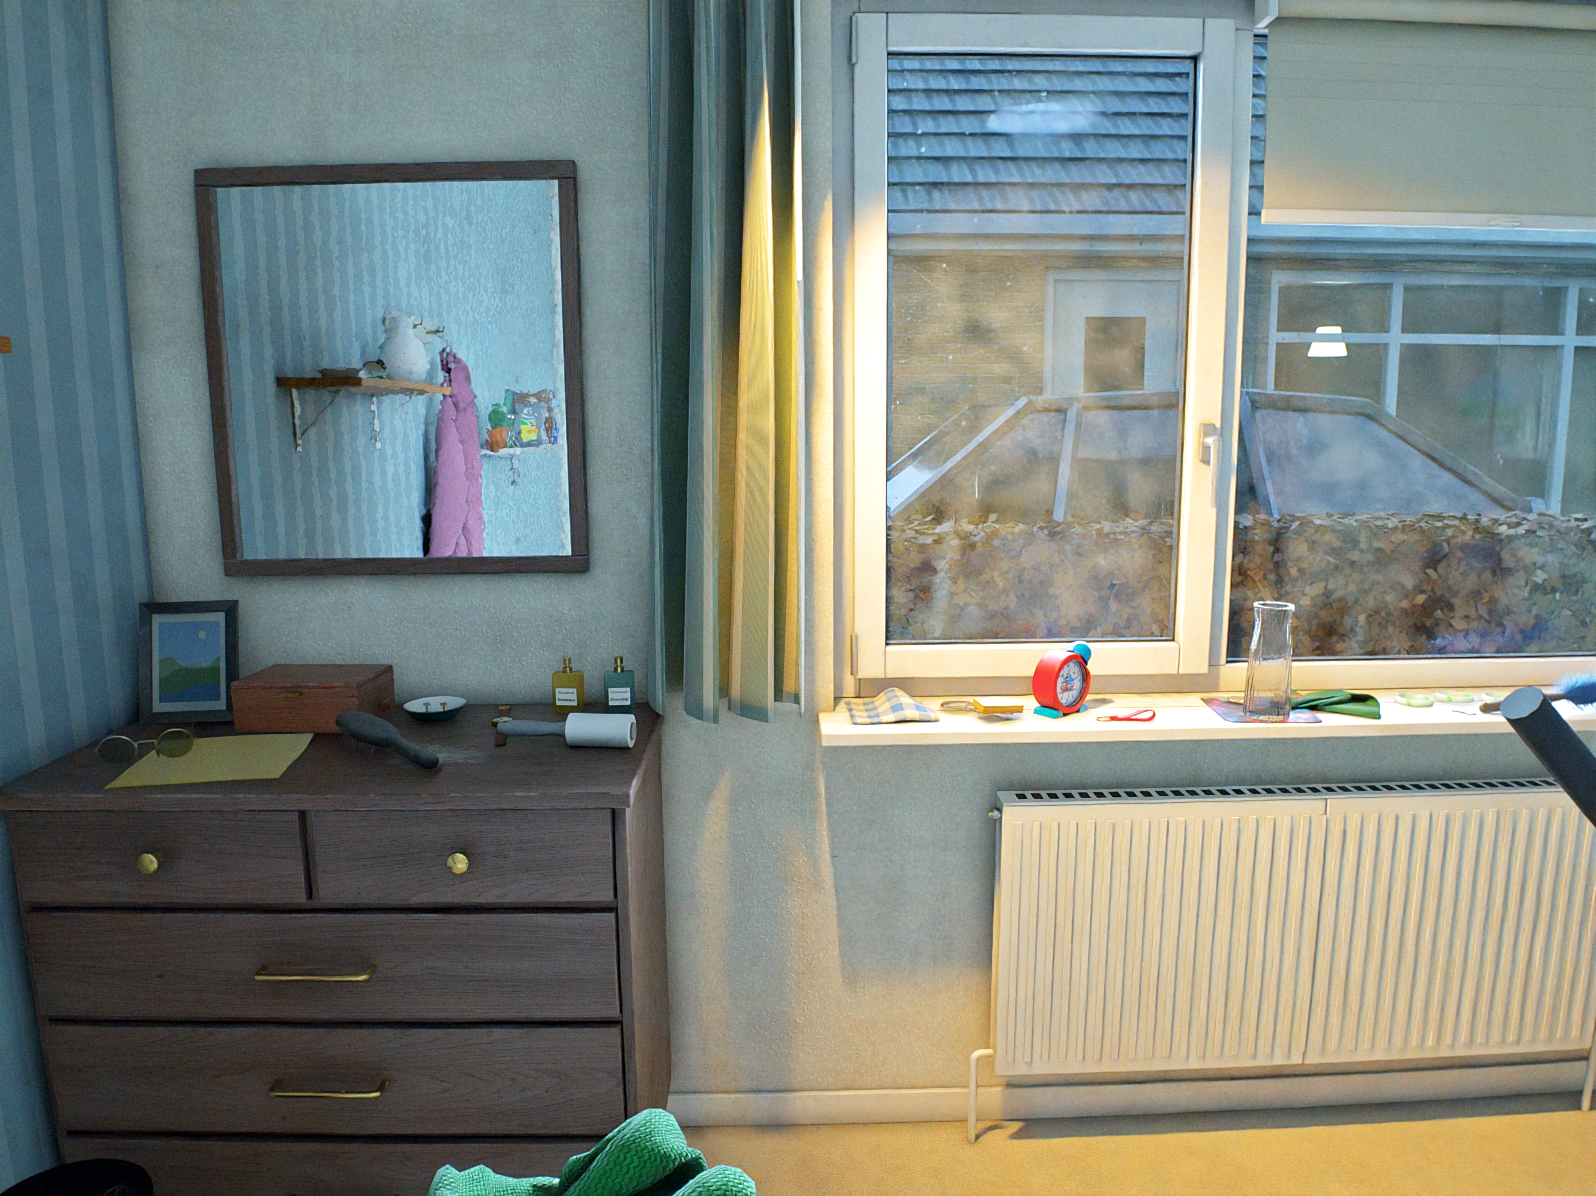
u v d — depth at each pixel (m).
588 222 1.849
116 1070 1.542
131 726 1.809
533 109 1.817
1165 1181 1.935
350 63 1.798
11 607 1.555
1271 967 1.984
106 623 1.791
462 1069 1.551
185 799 1.466
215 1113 1.556
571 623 1.960
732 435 1.862
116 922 1.505
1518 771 2.044
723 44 1.717
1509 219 1.899
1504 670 2.115
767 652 1.740
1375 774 2.038
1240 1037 2.006
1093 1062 2.007
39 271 1.616
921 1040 2.106
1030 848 1.936
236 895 1.502
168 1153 1.565
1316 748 2.027
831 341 1.890
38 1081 1.582
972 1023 2.103
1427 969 1.989
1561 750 0.664
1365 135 1.905
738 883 2.046
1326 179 1.916
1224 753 2.025
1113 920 1.962
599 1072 1.556
